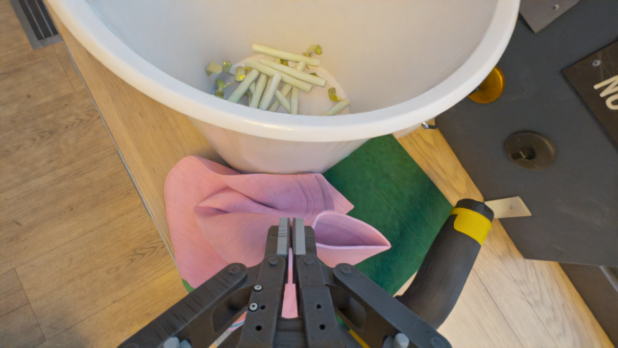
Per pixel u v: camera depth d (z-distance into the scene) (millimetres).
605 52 233
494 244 423
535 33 272
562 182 318
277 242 160
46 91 973
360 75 376
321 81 383
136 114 375
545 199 345
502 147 362
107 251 897
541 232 373
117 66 117
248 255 230
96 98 371
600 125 262
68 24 119
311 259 140
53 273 859
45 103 964
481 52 152
